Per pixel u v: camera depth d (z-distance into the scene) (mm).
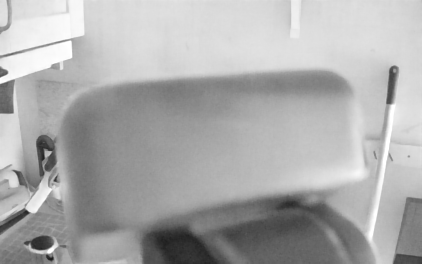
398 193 1099
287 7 1037
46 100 1358
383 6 960
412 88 1000
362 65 1024
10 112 1210
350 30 1006
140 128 125
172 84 136
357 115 158
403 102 1019
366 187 1125
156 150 126
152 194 124
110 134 122
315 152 147
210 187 131
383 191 1112
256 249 121
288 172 142
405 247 1089
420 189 1075
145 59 1211
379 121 1055
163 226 137
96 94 126
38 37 1036
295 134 145
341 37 1019
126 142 123
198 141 131
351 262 129
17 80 1391
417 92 999
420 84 990
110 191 120
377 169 1044
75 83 1307
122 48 1223
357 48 1015
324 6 1007
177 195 127
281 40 1071
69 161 124
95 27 1228
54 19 1088
